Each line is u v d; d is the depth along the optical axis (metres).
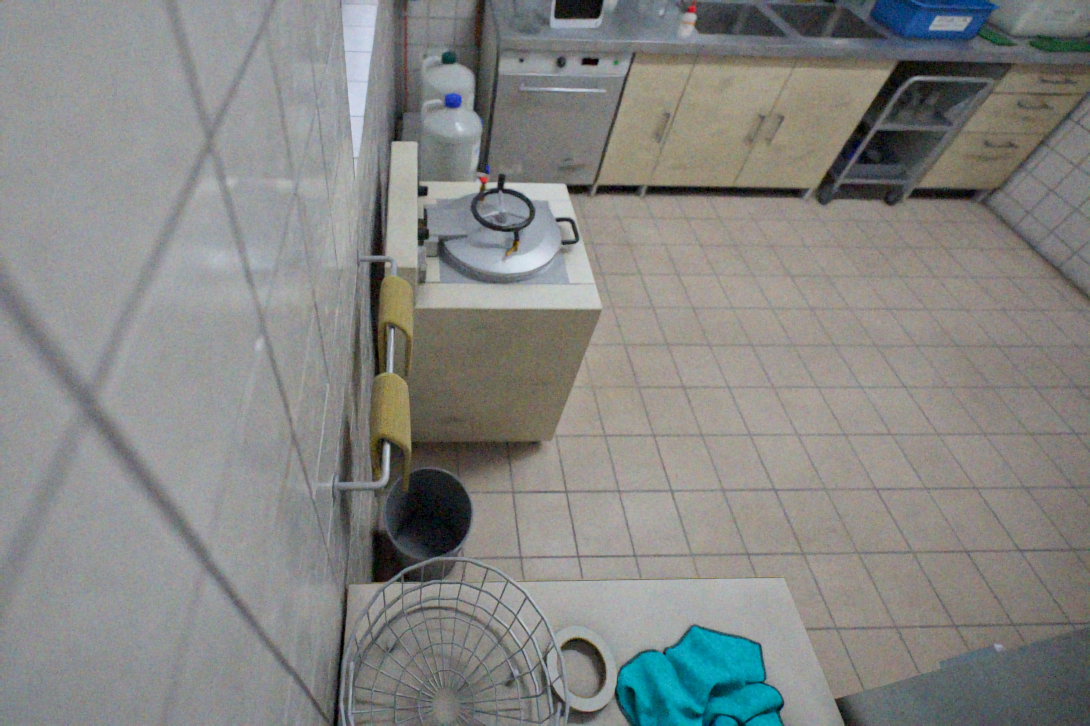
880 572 1.803
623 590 0.927
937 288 2.717
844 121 2.786
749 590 0.935
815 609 1.721
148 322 0.219
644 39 2.462
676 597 0.923
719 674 0.816
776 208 3.108
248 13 0.348
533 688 0.831
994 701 0.623
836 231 2.989
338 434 0.821
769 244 2.896
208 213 0.283
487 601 0.908
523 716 0.807
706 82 2.618
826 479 2.016
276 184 0.424
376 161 1.611
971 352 2.449
